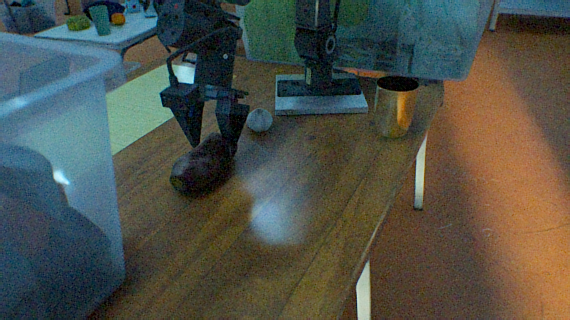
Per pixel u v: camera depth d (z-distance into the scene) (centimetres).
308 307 47.8
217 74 64.7
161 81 106.7
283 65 114.0
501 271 147.7
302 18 84.3
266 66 113.8
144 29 186.6
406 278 146.7
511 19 426.2
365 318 105.1
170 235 58.6
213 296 49.5
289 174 70.3
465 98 269.0
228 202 64.5
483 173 198.5
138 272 53.0
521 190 186.6
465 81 292.4
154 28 191.7
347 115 87.9
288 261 53.9
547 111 250.8
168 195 66.4
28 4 429.7
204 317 47.1
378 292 142.0
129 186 68.8
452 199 182.8
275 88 100.9
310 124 85.0
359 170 70.7
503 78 295.4
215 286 50.8
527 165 203.1
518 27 401.5
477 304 136.4
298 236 57.7
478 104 261.2
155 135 83.1
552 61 321.9
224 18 62.9
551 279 143.8
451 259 153.4
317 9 81.5
